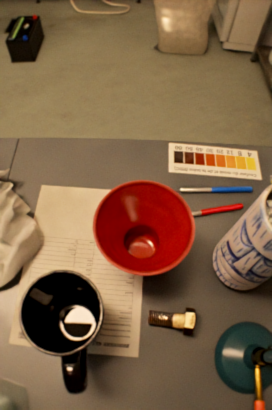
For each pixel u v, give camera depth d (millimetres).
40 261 403
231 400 327
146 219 389
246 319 376
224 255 358
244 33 1962
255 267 309
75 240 420
